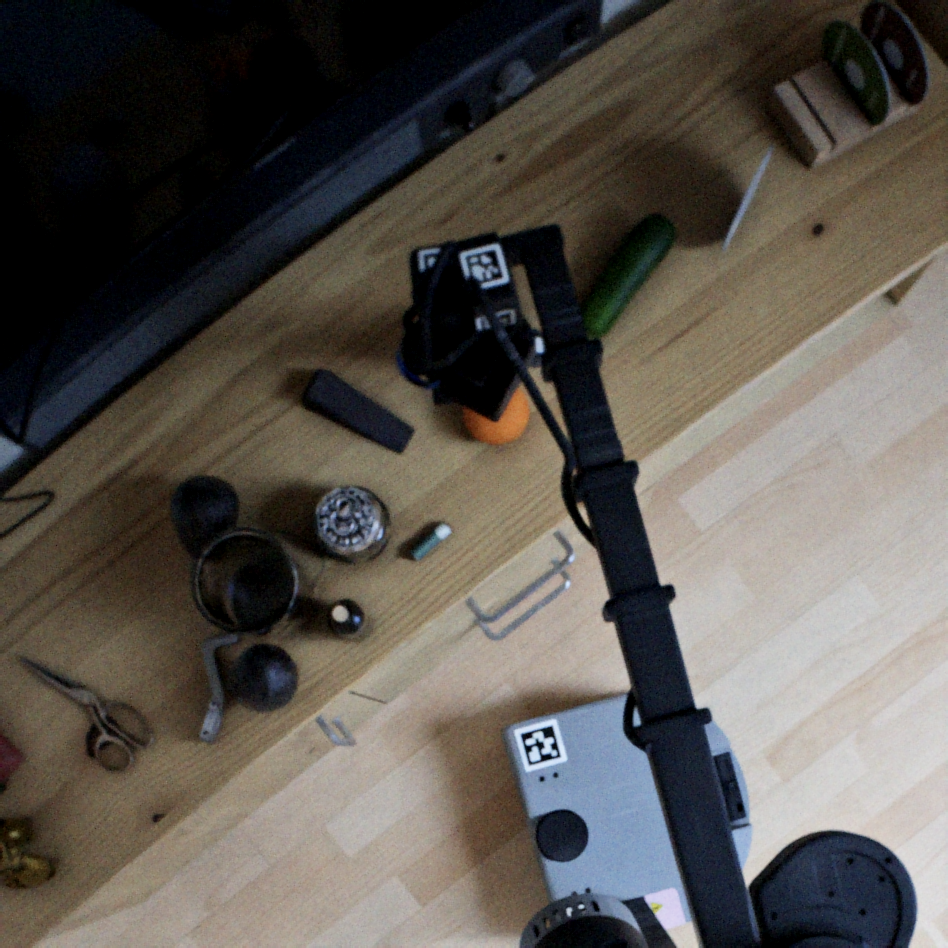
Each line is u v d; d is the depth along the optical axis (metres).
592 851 1.689
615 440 0.875
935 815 1.886
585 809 1.680
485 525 1.266
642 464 1.277
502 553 1.272
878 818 1.879
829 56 1.180
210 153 0.874
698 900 0.921
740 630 1.822
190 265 0.987
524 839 1.838
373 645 1.274
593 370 0.867
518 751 1.662
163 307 1.001
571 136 1.215
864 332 1.774
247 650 1.190
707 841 0.915
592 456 0.874
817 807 1.869
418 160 1.261
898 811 1.880
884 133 1.240
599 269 1.238
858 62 1.142
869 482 1.807
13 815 1.265
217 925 1.817
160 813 1.279
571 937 0.540
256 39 0.779
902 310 1.774
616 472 0.870
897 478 1.809
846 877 0.932
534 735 1.660
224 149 0.881
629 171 1.225
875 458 1.802
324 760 1.797
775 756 1.852
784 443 1.788
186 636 1.256
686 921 1.716
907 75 1.168
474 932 1.851
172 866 1.617
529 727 1.658
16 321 0.895
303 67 0.849
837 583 1.824
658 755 0.904
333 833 1.813
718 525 1.798
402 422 1.238
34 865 1.218
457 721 1.806
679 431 1.269
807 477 1.798
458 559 1.269
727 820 0.915
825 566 1.819
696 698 1.831
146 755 1.269
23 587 1.233
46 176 0.761
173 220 0.924
